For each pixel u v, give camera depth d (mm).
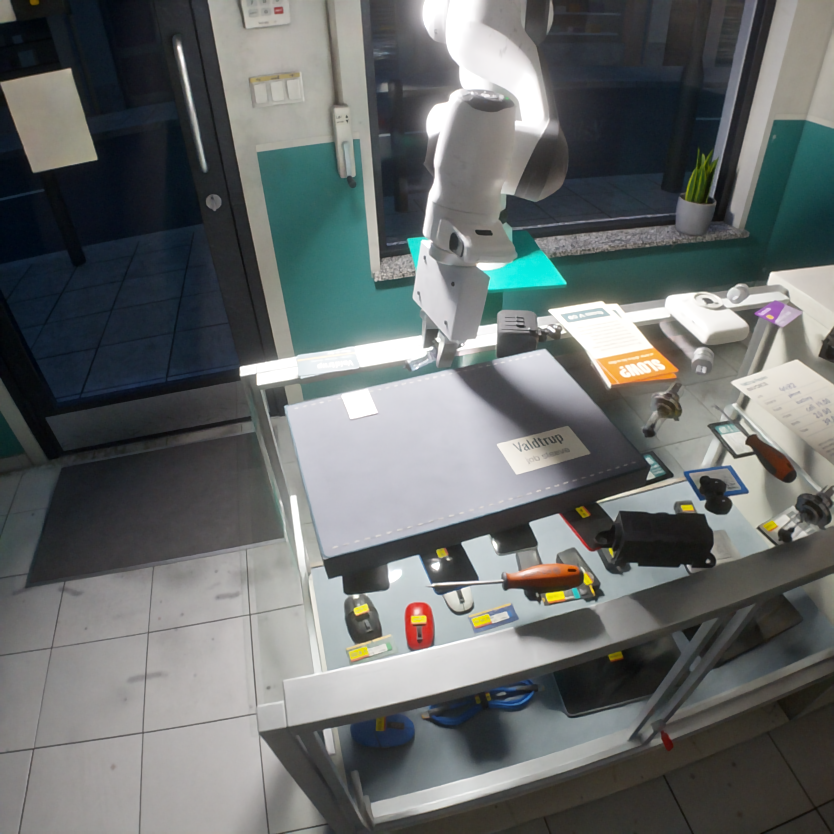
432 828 1020
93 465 2043
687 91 3659
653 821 1077
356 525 543
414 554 550
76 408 1980
